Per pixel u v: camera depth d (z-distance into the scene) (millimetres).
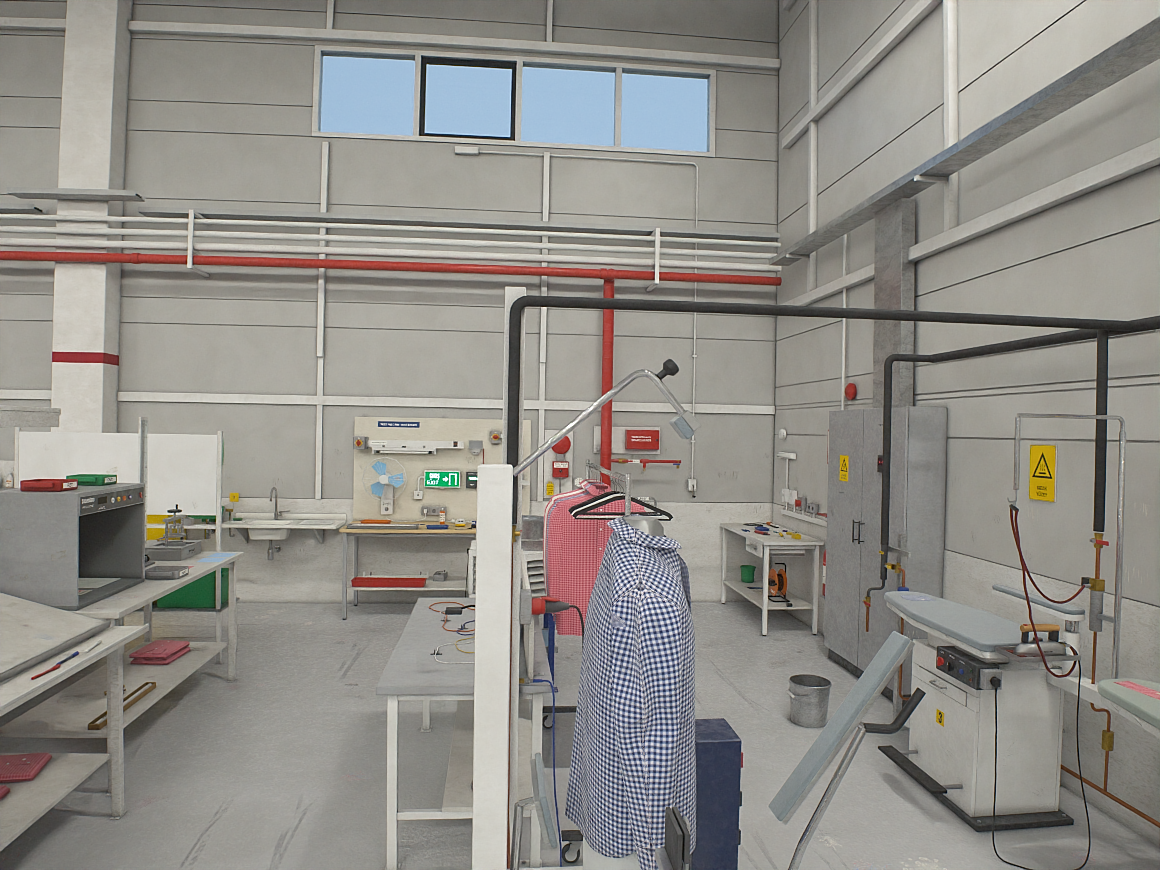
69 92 7089
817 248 6841
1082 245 3777
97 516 4177
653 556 1695
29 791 2940
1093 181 3593
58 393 7096
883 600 5145
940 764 3695
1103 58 3278
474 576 5238
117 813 3331
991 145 4287
